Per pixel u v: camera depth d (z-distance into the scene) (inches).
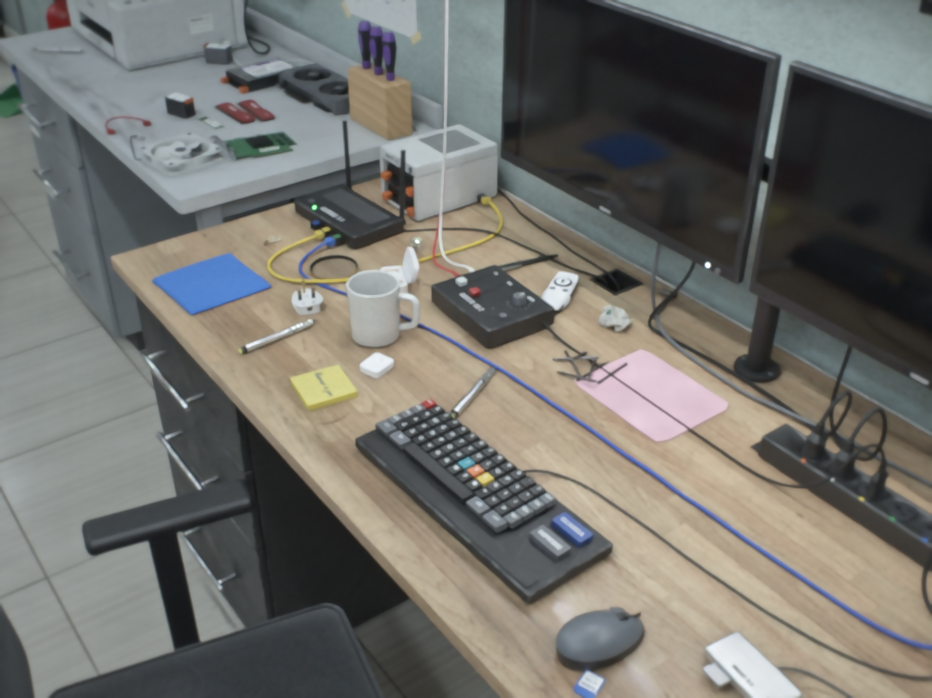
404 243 74.59
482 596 46.73
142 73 97.79
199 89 94.15
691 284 69.63
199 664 57.04
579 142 63.49
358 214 75.80
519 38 64.85
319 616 59.98
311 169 80.59
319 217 75.66
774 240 53.42
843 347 60.82
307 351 63.05
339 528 74.43
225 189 76.86
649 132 58.25
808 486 51.16
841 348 60.97
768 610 46.05
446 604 46.33
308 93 91.21
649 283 69.97
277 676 56.15
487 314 63.82
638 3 65.01
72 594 85.12
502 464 52.35
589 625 43.45
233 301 67.88
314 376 60.19
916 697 42.15
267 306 67.37
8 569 87.39
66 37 107.13
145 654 80.06
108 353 114.51
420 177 75.34
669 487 52.68
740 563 48.45
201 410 69.99
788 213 52.08
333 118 88.27
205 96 92.65
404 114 83.98
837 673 43.17
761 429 56.84
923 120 44.33
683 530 50.28
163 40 98.81
